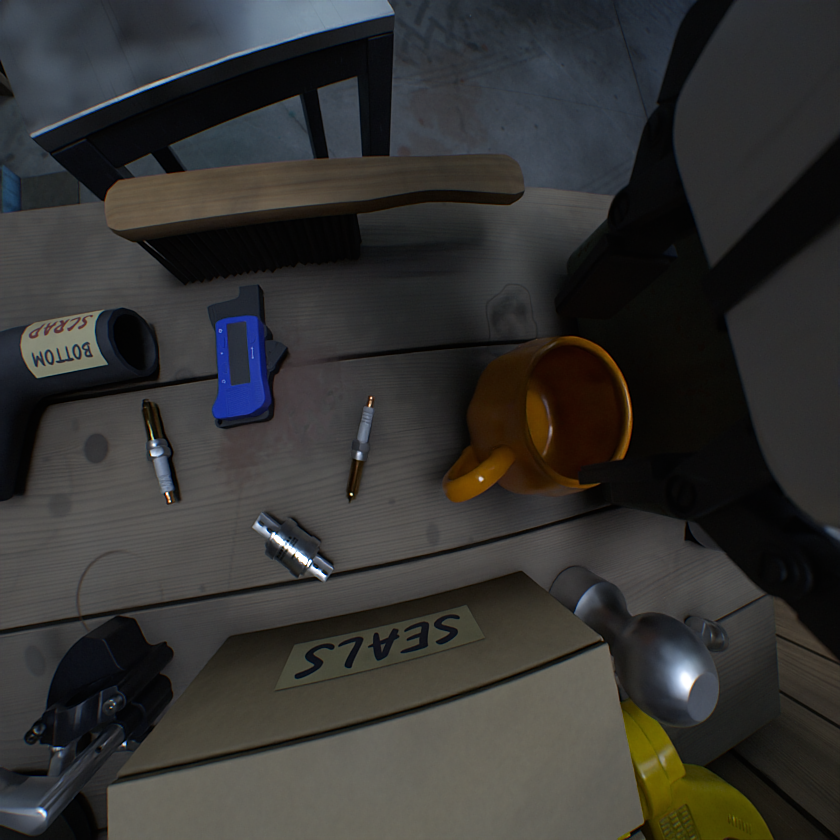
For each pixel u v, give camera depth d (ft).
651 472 0.247
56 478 0.595
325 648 0.572
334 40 0.831
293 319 0.727
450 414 0.791
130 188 0.475
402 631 0.603
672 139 0.232
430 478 0.771
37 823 0.342
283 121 3.507
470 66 4.123
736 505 0.193
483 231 0.845
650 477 0.249
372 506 0.740
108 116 0.681
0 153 2.796
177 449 0.656
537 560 0.816
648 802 0.610
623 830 0.392
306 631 0.646
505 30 4.316
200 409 0.672
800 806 0.776
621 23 4.906
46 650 0.567
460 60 4.096
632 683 0.501
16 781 0.366
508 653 0.491
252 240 0.610
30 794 0.356
